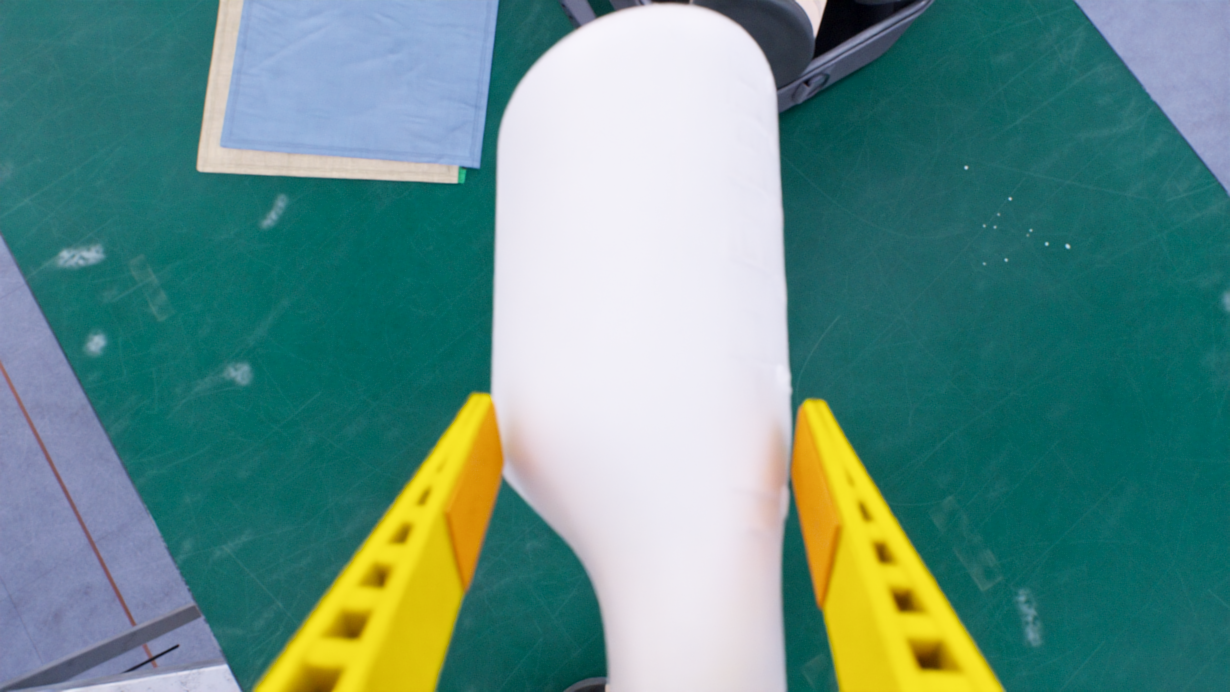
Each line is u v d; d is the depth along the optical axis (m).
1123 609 0.494
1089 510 0.504
